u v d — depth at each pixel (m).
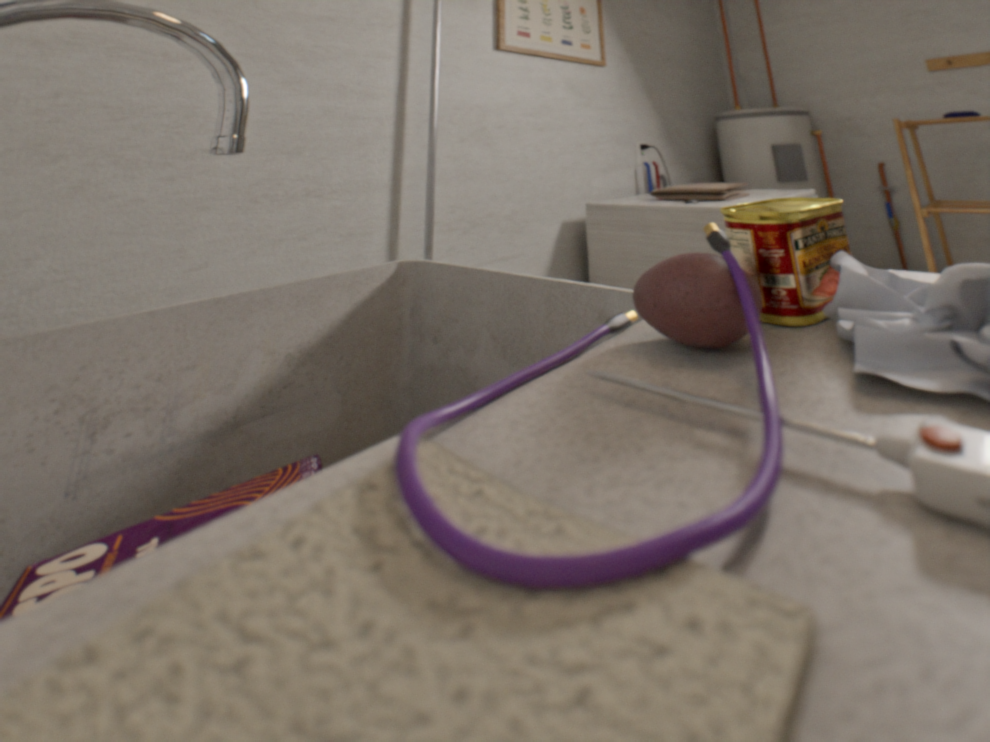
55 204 0.880
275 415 0.631
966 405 0.211
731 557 0.138
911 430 0.195
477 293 0.708
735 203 1.514
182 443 0.564
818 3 2.796
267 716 0.098
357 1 1.399
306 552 0.134
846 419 0.205
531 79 1.823
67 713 0.097
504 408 0.227
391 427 0.718
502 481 0.175
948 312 0.260
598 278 1.649
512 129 1.696
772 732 0.091
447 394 0.689
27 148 0.873
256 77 1.164
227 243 1.045
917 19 2.482
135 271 0.933
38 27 0.921
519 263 1.576
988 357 0.214
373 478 0.162
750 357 0.270
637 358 0.275
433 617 0.118
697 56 2.843
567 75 1.975
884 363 0.250
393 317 0.771
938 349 0.246
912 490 0.161
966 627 0.115
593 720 0.095
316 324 0.695
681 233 1.505
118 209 0.937
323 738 0.094
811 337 0.294
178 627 0.113
